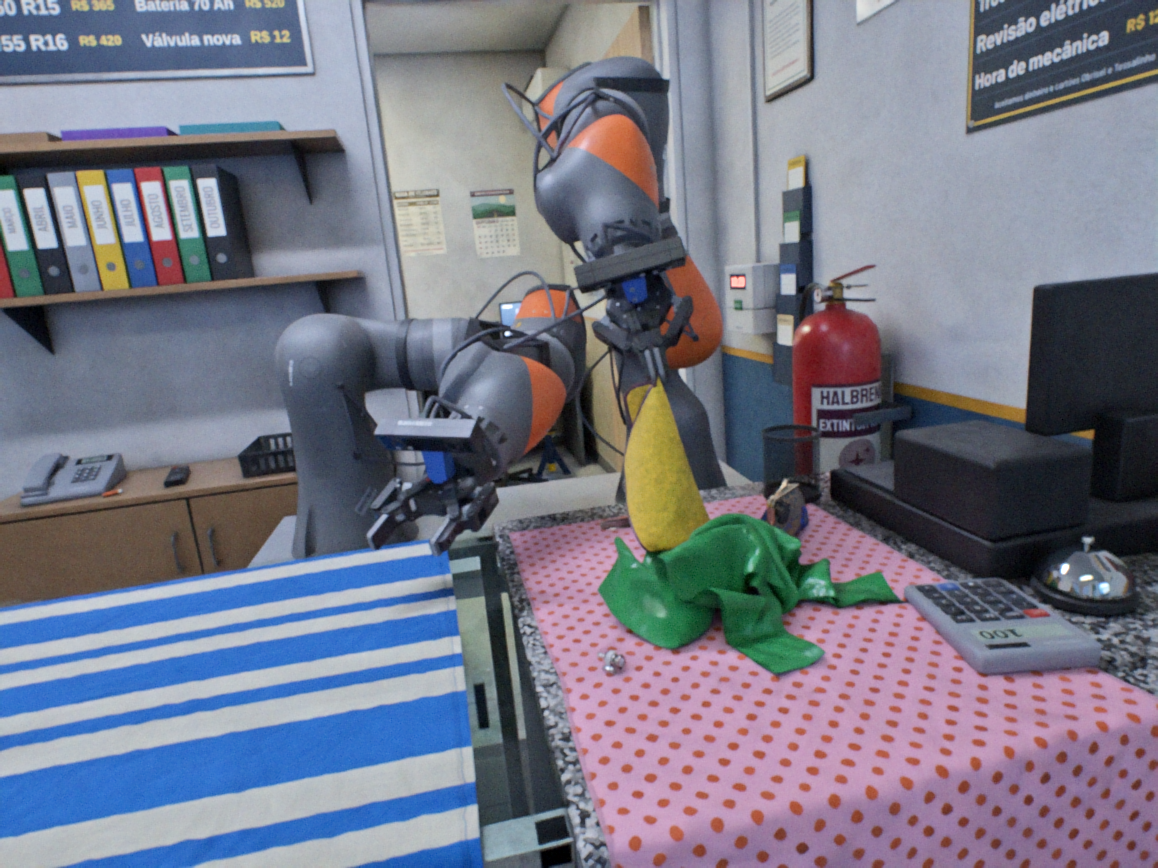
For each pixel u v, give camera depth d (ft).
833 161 5.357
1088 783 1.638
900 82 4.527
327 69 6.533
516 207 15.808
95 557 5.936
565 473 14.761
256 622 2.543
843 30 5.031
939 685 1.843
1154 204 3.068
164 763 1.805
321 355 3.948
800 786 1.532
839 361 4.688
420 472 7.533
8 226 5.678
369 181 6.803
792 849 1.483
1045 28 3.461
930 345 4.572
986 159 3.931
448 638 2.309
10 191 5.633
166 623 2.599
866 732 1.690
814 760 1.613
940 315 4.447
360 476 4.227
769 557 2.221
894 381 4.977
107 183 5.795
